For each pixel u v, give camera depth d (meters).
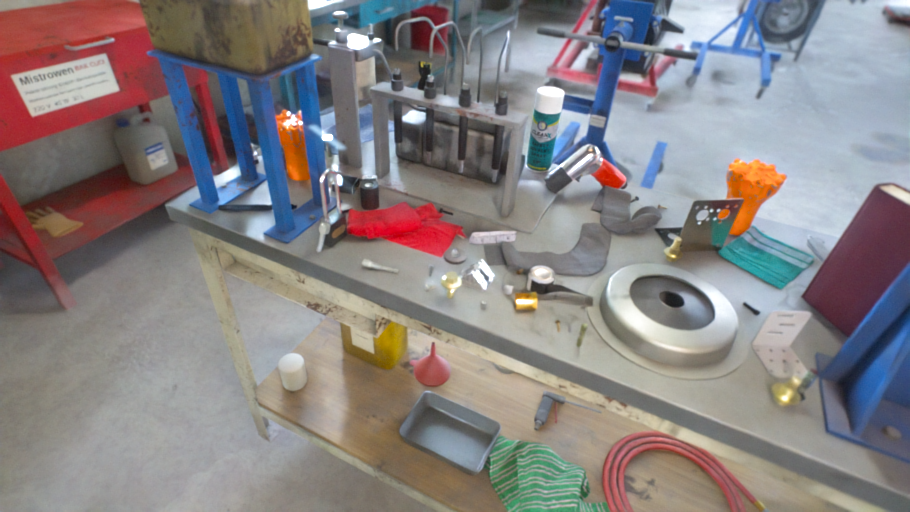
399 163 1.175
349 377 1.484
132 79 1.861
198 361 1.752
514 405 1.434
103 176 2.313
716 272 0.914
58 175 2.284
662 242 0.982
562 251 0.943
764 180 0.942
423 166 1.168
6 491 1.377
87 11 1.951
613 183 1.098
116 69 1.799
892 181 3.098
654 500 1.232
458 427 1.364
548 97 1.075
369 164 1.164
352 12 2.726
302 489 1.412
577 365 0.726
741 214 0.982
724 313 0.775
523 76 4.384
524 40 5.341
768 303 0.853
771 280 0.898
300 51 0.813
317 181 0.983
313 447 1.515
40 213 2.030
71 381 1.663
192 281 2.080
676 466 1.306
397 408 1.407
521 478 1.239
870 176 3.141
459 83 4.162
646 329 0.740
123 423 1.549
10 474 1.414
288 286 1.093
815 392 0.707
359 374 1.495
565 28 5.852
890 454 0.631
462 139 0.974
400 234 0.957
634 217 1.042
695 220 0.908
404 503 1.394
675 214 1.068
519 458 1.282
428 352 1.576
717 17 6.715
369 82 1.068
